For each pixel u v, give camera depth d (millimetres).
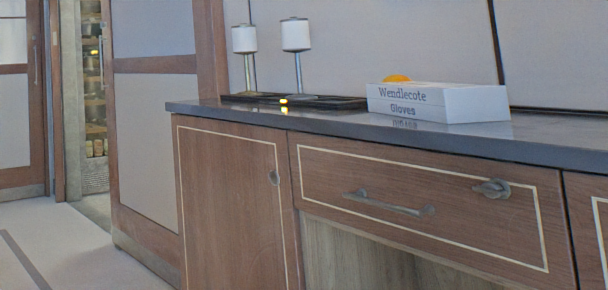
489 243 751
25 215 3280
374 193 926
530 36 1004
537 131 773
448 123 884
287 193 1125
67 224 3059
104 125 3966
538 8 992
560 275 672
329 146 1020
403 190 875
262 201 1199
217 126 1361
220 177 1348
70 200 3534
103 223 3040
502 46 1049
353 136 954
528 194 706
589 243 645
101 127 3852
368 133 925
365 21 1348
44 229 2986
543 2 985
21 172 3663
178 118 1541
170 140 2177
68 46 3680
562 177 678
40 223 3101
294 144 1107
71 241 2765
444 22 1158
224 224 1331
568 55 948
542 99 985
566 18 951
